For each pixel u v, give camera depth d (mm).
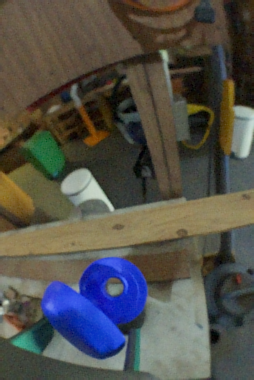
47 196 2473
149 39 197
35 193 2688
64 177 2614
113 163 2359
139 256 509
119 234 579
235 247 1185
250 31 1067
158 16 152
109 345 79
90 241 601
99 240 591
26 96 280
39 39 172
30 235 740
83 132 3583
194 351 316
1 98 265
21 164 3746
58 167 2605
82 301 86
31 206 2343
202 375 267
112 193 1996
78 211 1242
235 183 1517
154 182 1880
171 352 333
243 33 1221
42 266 606
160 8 115
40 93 282
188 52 292
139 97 327
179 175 548
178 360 314
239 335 806
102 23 166
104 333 78
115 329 83
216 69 349
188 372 285
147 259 495
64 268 569
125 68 265
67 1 113
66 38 184
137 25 172
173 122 382
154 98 328
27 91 270
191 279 434
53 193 2456
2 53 171
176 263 459
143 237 542
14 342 64
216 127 518
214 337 505
